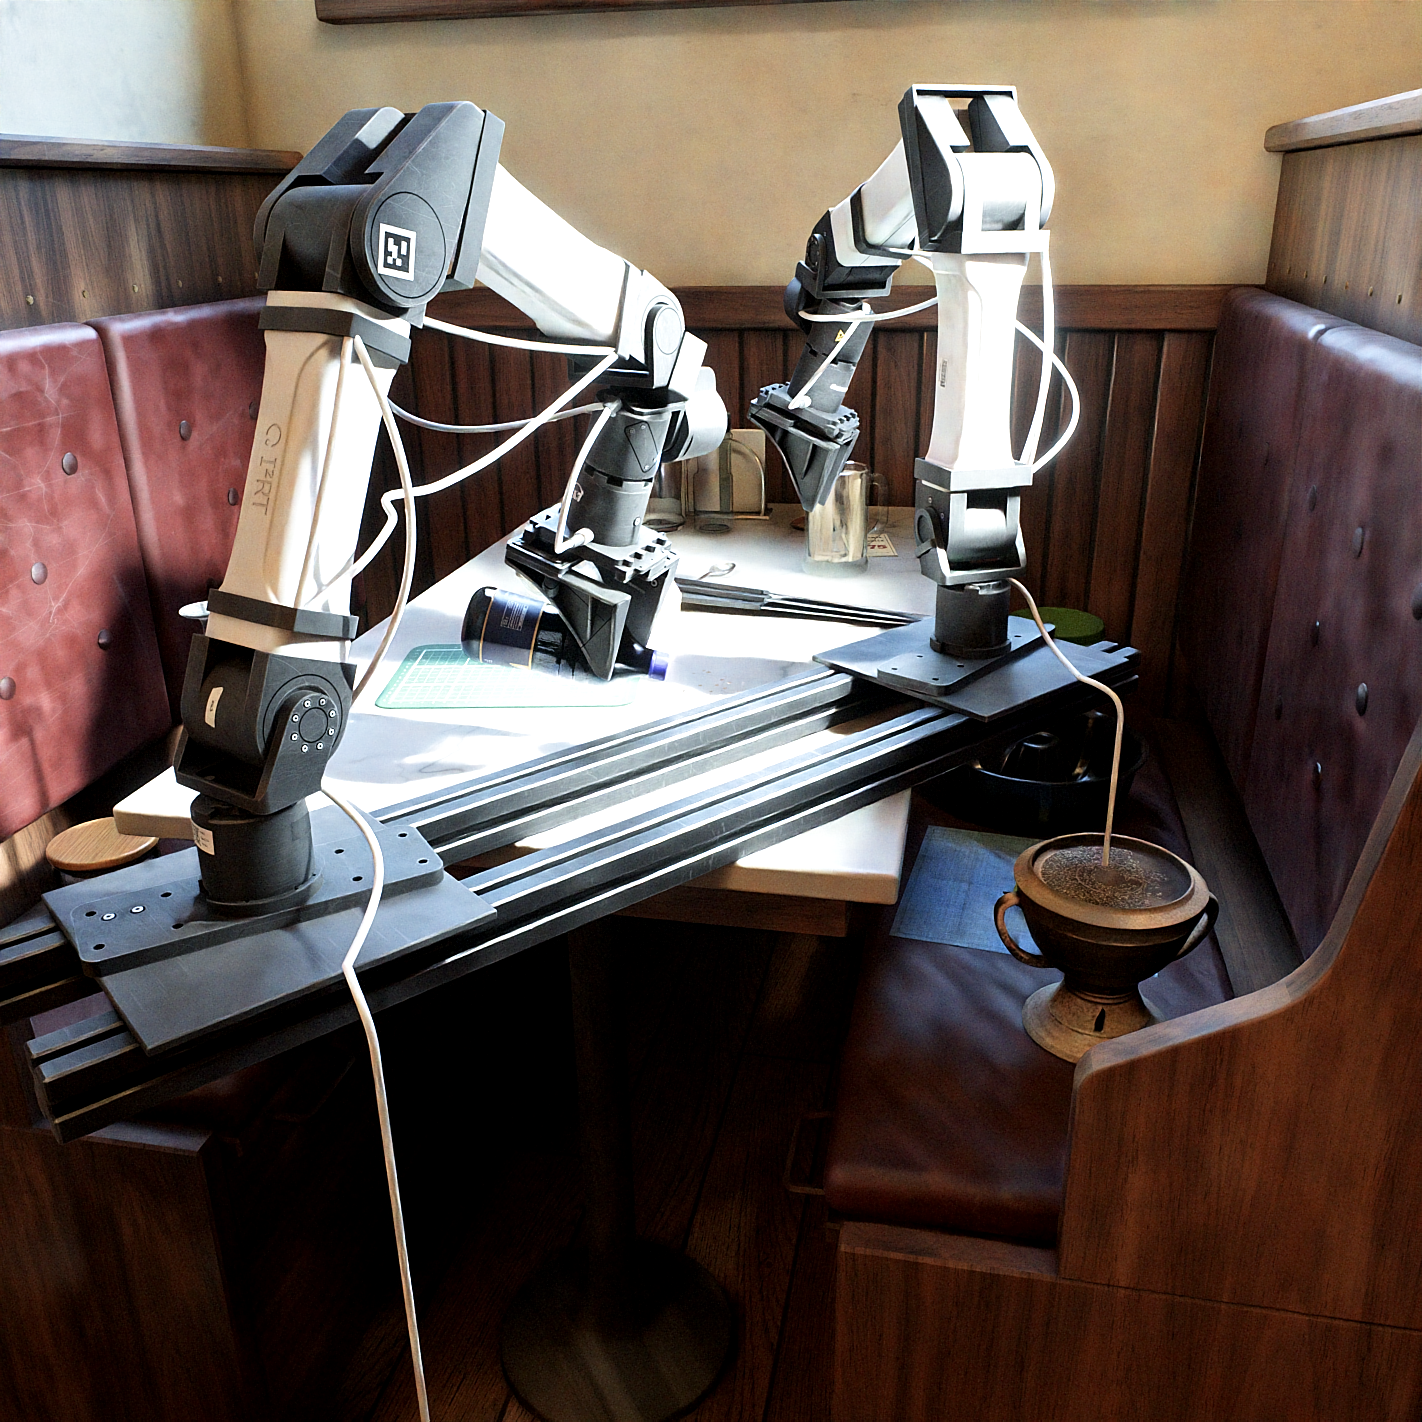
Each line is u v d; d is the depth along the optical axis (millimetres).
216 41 1804
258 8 1829
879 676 1068
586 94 1780
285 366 687
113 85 1602
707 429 980
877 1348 987
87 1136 1086
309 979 670
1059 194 1703
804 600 1412
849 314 1244
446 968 740
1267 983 1268
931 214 994
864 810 948
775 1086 1810
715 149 1771
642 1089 1809
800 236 1790
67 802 1492
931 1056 1113
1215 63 1612
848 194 1757
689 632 1345
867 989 1211
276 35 1837
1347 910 793
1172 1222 888
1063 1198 912
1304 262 1465
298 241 685
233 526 1685
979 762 1648
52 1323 1185
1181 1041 837
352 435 703
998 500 1077
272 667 677
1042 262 999
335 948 697
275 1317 1205
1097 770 1614
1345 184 1312
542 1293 1448
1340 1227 861
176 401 1550
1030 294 1735
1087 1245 910
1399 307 1114
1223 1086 840
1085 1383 957
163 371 1522
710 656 1273
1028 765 1529
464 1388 1357
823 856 883
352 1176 1346
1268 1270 886
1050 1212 954
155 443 1516
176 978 672
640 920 2234
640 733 989
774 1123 1738
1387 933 779
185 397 1567
